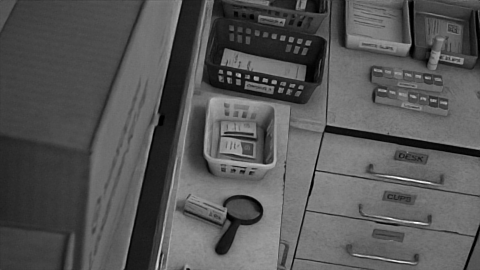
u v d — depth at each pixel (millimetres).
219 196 2712
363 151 3115
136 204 944
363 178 3169
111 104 743
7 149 707
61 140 706
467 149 3058
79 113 727
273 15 3290
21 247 580
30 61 760
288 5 3426
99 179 754
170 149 999
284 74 3170
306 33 3192
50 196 724
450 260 3315
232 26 3314
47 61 762
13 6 801
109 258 895
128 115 847
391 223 3257
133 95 855
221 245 2569
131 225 925
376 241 3293
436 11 3488
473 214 3212
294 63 3214
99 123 722
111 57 774
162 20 955
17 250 578
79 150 701
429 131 3080
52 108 727
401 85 3202
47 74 752
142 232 921
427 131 3079
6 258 573
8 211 735
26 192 724
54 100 733
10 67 752
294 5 3430
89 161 705
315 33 3343
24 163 711
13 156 709
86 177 712
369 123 3071
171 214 2151
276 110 2875
